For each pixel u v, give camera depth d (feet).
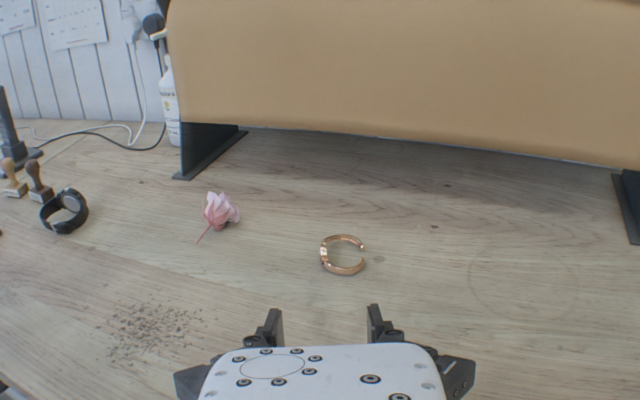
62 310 1.508
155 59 2.798
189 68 1.939
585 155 1.480
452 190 1.998
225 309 1.490
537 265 1.528
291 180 2.184
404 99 1.660
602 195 1.860
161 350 1.344
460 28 1.456
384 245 1.714
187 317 1.466
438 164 2.208
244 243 1.793
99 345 1.363
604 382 1.067
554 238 1.644
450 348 1.272
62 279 1.663
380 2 1.535
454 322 1.357
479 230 1.737
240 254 1.736
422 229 1.777
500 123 1.560
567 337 1.234
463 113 1.598
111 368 1.280
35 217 2.101
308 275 1.607
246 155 2.455
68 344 1.364
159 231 1.908
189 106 2.043
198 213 2.004
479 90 1.533
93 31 2.853
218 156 2.461
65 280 1.657
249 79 1.859
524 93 1.471
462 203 1.905
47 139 3.052
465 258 1.606
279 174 2.243
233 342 1.364
